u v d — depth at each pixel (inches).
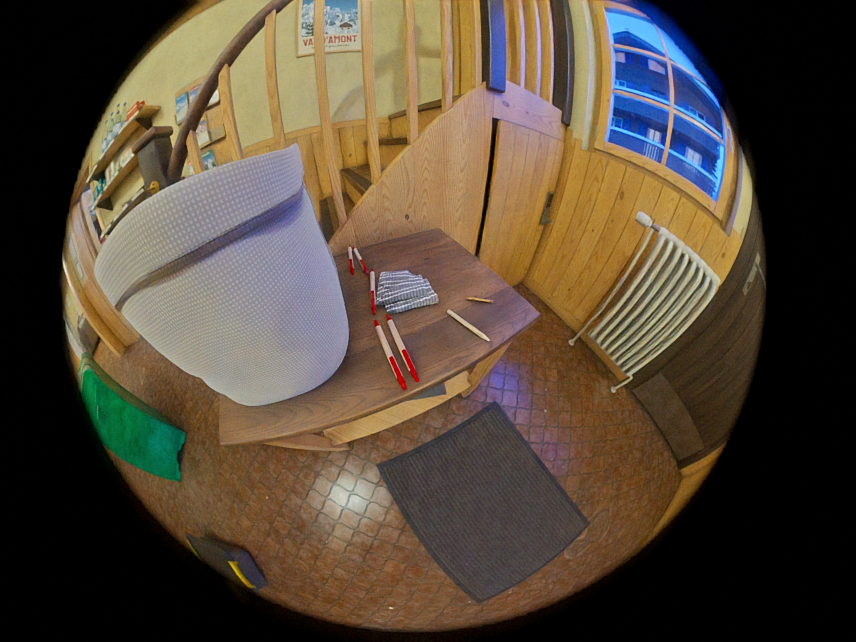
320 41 6.85
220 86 5.15
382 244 21.46
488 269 17.70
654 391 15.57
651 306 15.49
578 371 29.74
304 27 14.57
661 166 11.06
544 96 22.27
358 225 20.75
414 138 17.18
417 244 21.23
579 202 28.52
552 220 36.44
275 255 5.44
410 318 13.70
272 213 4.82
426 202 22.82
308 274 7.25
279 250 5.63
